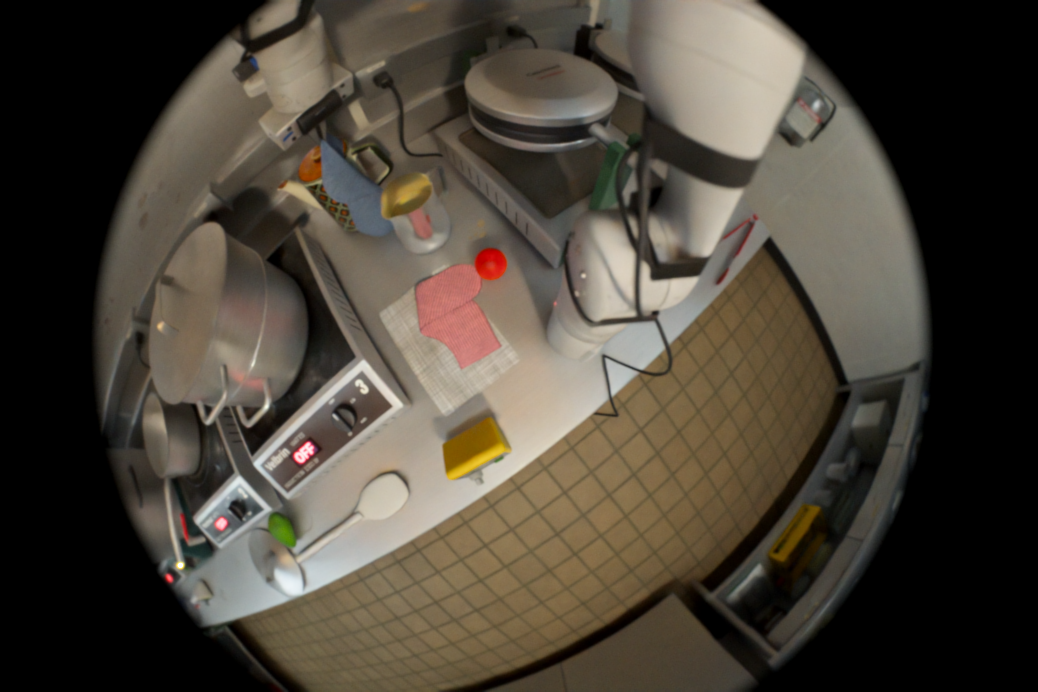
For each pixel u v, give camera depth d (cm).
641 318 21.1
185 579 36.4
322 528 47.5
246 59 10.0
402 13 31.0
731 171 11.6
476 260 52.4
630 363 52.7
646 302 23.7
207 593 37.4
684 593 116.9
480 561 126.0
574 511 130.3
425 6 31.7
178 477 38.6
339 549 46.7
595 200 45.4
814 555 82.8
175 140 19.2
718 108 8.5
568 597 120.7
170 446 30.6
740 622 66.9
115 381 28.9
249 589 42.4
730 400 137.5
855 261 88.3
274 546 44.9
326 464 44.7
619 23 112.0
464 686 105.6
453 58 48.7
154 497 30.2
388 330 54.4
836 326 122.5
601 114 34.0
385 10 28.4
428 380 52.6
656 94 10.4
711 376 140.2
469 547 127.6
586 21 48.7
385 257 57.4
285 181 42.0
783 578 86.8
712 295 54.8
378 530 47.7
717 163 11.5
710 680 40.9
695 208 16.8
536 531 128.8
